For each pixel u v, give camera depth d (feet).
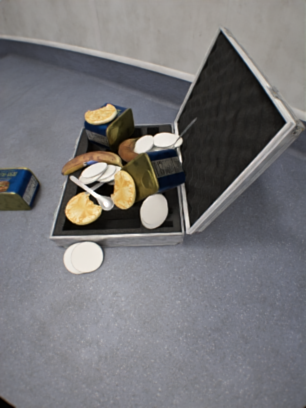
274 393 1.108
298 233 1.743
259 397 1.104
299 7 1.420
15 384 1.141
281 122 0.919
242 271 1.578
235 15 1.747
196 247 1.700
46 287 1.532
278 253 1.649
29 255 1.681
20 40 3.819
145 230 1.595
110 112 1.950
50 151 2.407
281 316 1.380
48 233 1.797
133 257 1.663
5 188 1.740
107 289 1.525
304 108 1.944
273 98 0.928
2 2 3.306
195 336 1.336
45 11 2.959
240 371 1.203
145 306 1.454
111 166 1.921
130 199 1.580
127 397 1.137
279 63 1.815
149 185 1.459
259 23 1.685
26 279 1.565
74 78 3.478
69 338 1.333
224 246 1.699
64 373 1.208
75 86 3.304
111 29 2.585
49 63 3.817
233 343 1.301
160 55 2.471
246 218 1.843
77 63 3.386
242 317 1.392
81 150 2.129
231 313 1.411
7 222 1.865
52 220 1.872
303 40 1.576
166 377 1.202
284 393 1.099
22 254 1.685
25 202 1.826
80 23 2.780
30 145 2.485
